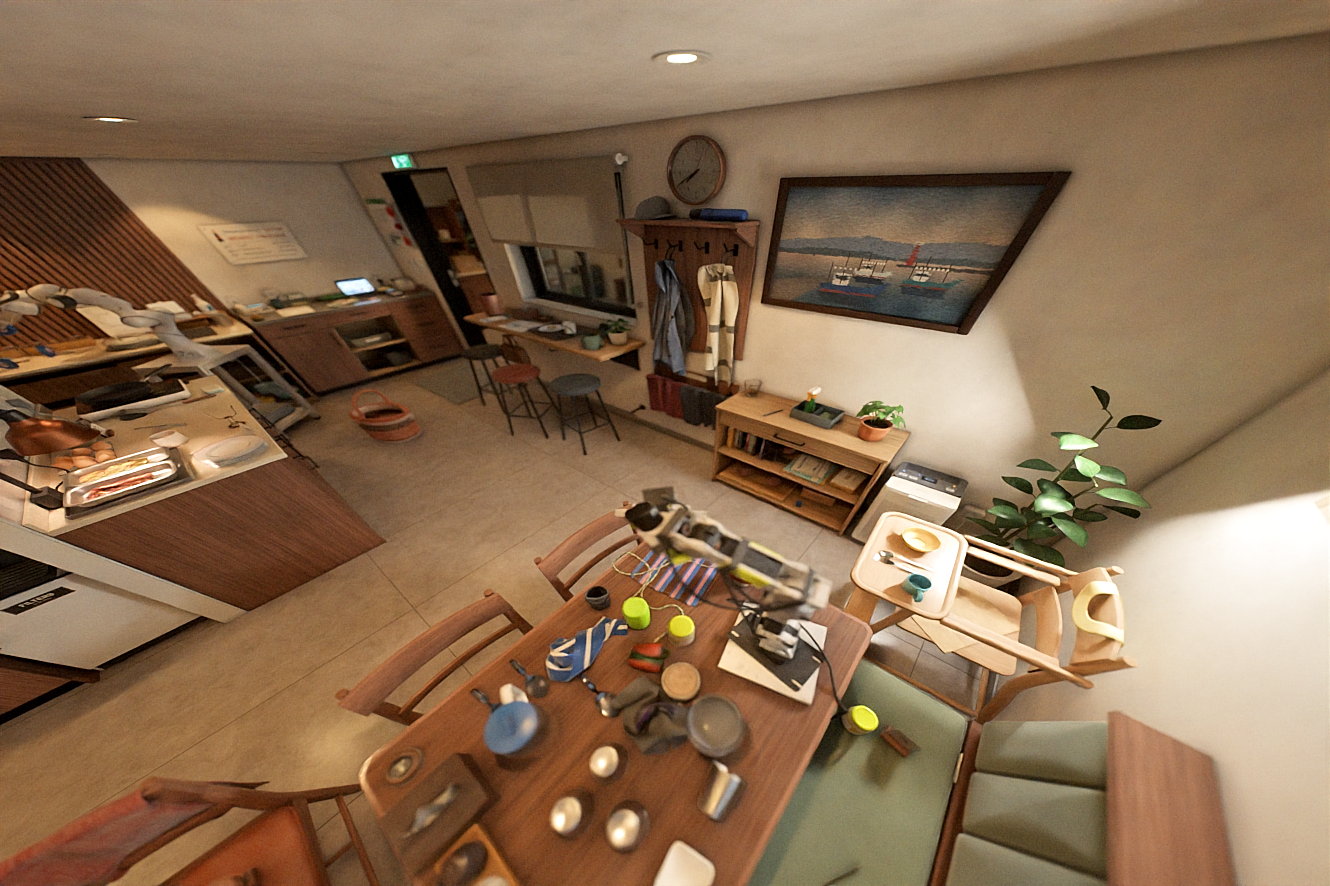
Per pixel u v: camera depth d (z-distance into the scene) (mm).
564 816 684
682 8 567
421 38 657
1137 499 1152
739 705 881
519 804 747
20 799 1233
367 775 788
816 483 1960
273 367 3217
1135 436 1278
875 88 1085
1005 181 1068
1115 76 879
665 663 962
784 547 2028
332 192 3337
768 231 1553
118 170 2566
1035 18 631
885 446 1657
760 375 2054
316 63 772
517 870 674
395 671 945
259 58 736
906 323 1448
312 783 1253
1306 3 597
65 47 662
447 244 4775
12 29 587
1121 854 573
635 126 1598
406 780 773
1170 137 888
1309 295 913
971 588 1313
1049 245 1113
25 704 1429
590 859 684
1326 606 660
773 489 2290
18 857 661
